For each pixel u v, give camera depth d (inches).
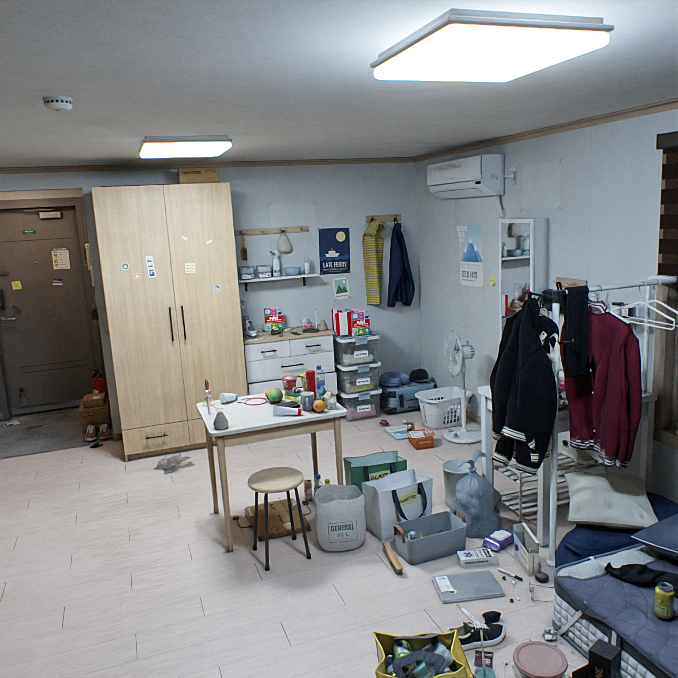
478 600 117.98
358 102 110.71
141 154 151.90
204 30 63.68
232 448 202.88
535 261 168.95
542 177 168.36
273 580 128.08
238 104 106.32
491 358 202.23
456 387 220.07
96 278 205.42
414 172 236.70
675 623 92.51
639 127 136.15
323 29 65.59
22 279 244.60
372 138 167.00
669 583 99.38
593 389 124.76
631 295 143.82
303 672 101.82
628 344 115.05
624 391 115.20
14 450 212.86
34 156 165.78
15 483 184.04
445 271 223.96
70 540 148.82
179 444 200.06
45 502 170.21
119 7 55.52
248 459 192.93
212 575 131.04
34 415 251.66
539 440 118.18
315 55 76.20
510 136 176.83
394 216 236.33
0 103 94.42
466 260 209.51
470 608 115.76
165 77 83.48
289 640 109.70
